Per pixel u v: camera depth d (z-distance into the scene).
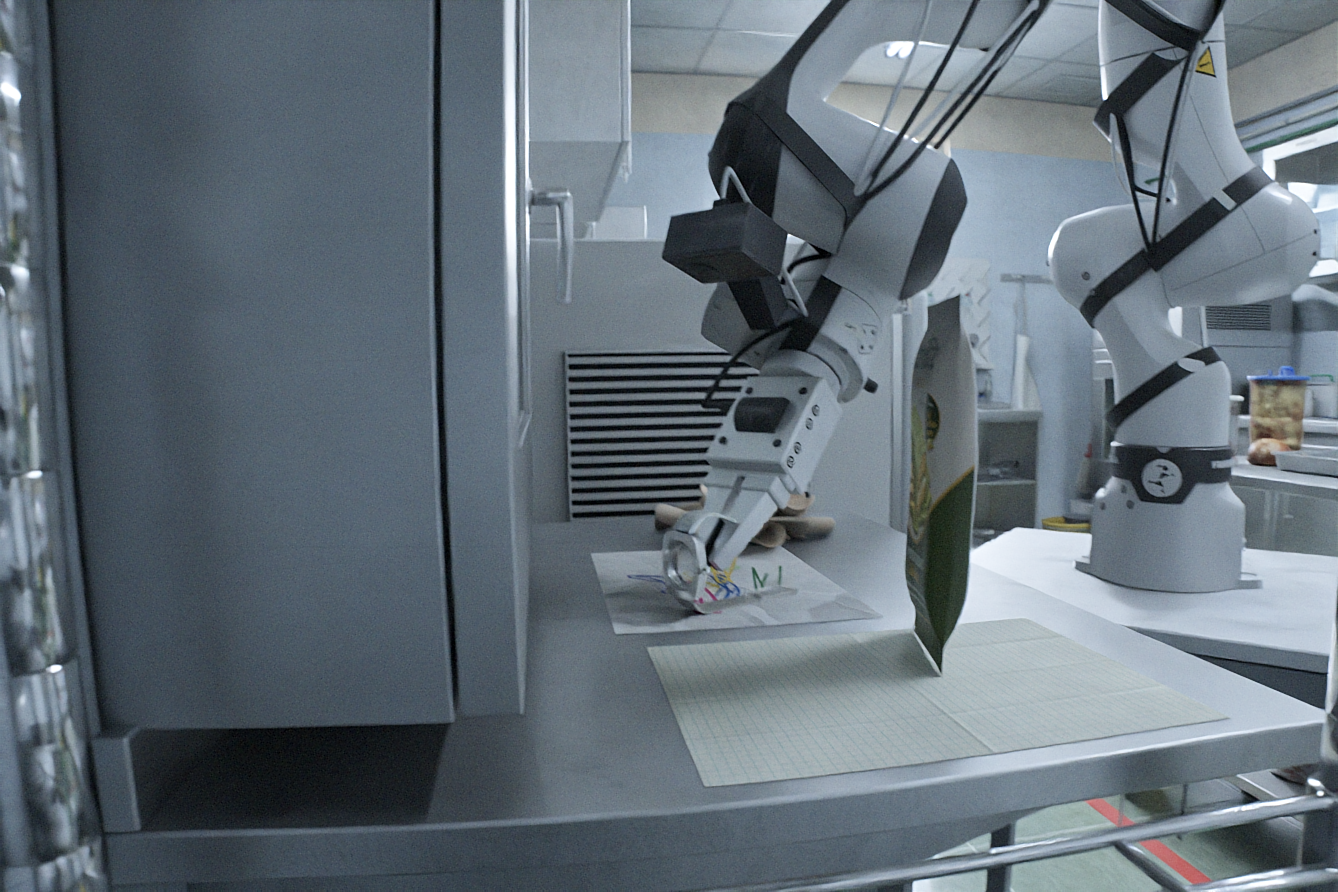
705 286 0.949
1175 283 0.748
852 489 0.998
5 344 0.177
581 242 0.923
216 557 0.263
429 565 0.274
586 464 0.947
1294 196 0.687
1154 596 0.741
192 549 0.262
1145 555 0.770
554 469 0.943
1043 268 4.733
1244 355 3.622
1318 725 0.325
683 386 0.951
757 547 0.737
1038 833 1.833
